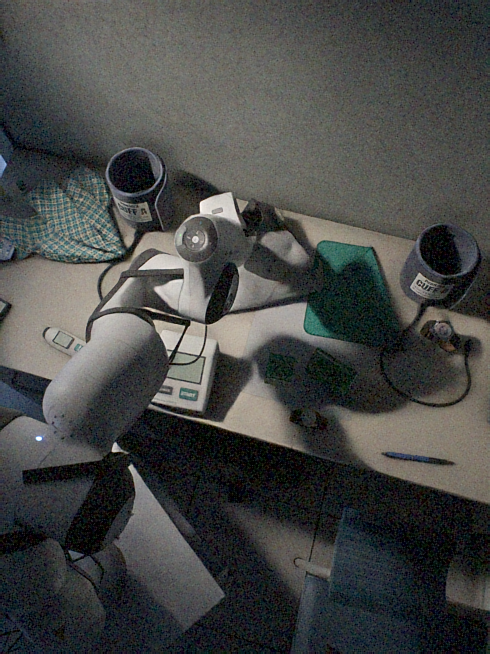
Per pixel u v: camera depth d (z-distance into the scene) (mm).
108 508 614
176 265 907
